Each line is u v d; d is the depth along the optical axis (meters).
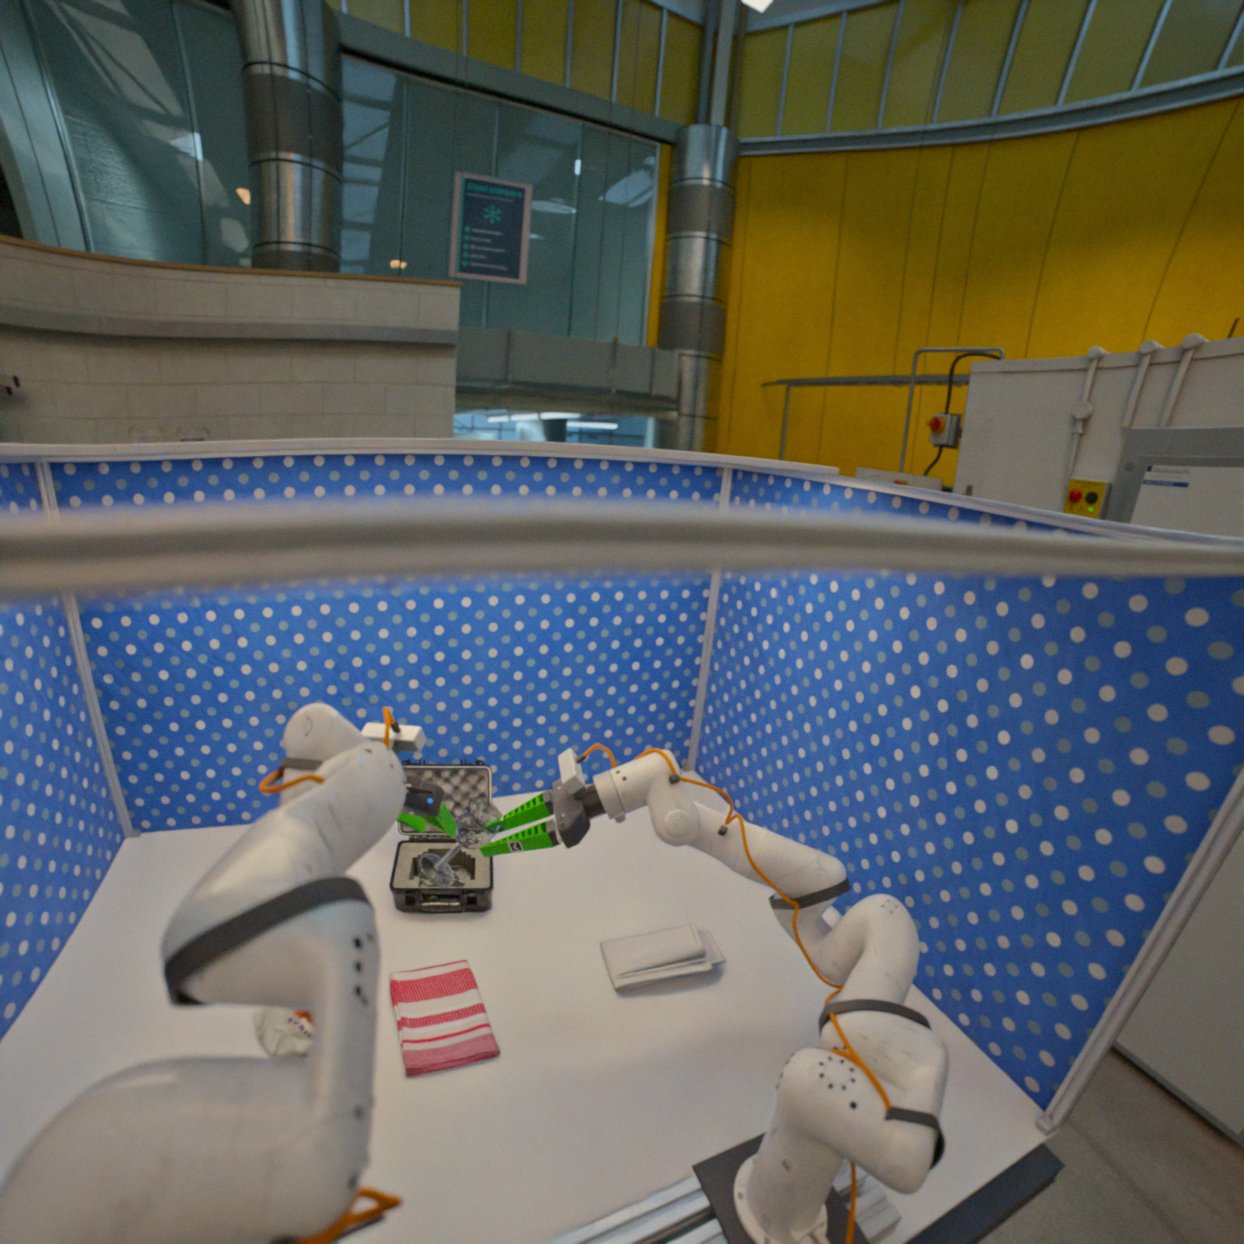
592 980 1.113
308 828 0.459
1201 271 5.268
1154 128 5.129
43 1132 0.254
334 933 0.332
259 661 1.348
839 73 5.901
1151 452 1.648
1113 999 0.733
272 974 0.314
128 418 3.379
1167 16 4.956
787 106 6.186
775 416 7.393
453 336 4.001
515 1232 0.669
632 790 0.922
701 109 6.235
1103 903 0.760
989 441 2.202
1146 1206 1.395
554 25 5.492
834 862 0.899
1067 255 5.612
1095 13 5.095
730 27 6.004
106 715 1.235
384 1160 0.736
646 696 1.795
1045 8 5.196
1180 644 0.666
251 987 0.313
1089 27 5.129
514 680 1.619
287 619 1.345
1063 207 5.510
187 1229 0.241
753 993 1.091
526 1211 0.693
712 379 7.172
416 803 0.737
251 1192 0.246
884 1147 0.517
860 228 6.312
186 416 3.529
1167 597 0.676
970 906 0.979
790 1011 1.046
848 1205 0.686
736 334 7.261
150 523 0.129
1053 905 0.830
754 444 7.597
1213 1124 1.594
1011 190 5.631
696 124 6.087
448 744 1.608
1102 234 5.455
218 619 1.280
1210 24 4.886
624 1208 0.676
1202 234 5.200
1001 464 2.168
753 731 1.625
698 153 6.179
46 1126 0.256
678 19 5.935
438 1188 0.710
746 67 6.210
